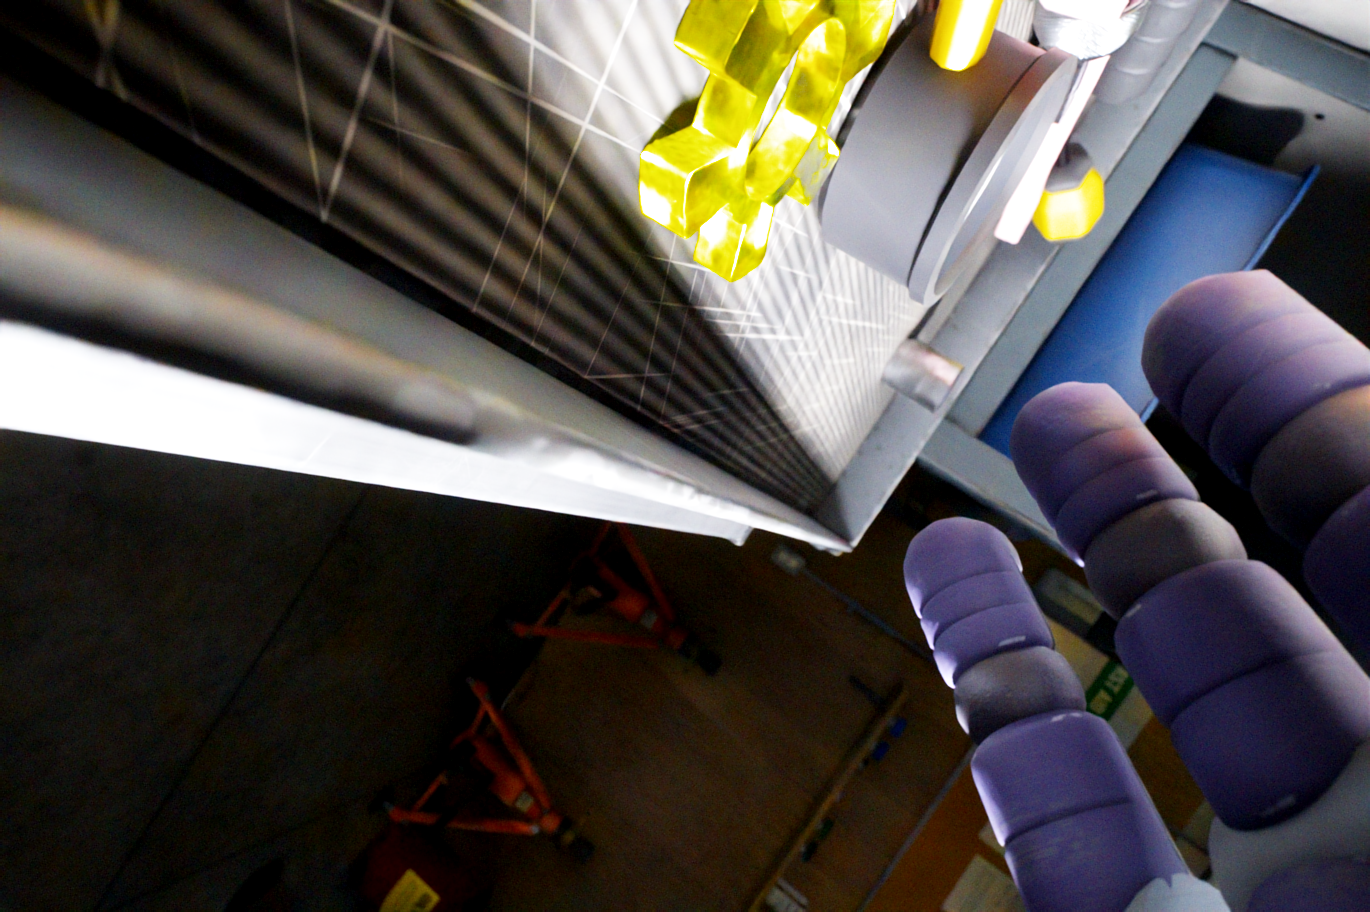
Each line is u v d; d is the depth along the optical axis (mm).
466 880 2760
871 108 153
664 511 255
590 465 64
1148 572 80
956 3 138
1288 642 70
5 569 1017
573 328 116
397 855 2733
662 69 98
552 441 56
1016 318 604
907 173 153
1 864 1316
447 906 2666
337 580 1656
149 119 53
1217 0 481
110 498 1086
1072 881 77
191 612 1348
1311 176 610
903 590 2743
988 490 591
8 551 1007
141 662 1317
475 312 95
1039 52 153
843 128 158
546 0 76
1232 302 72
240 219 53
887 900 2639
